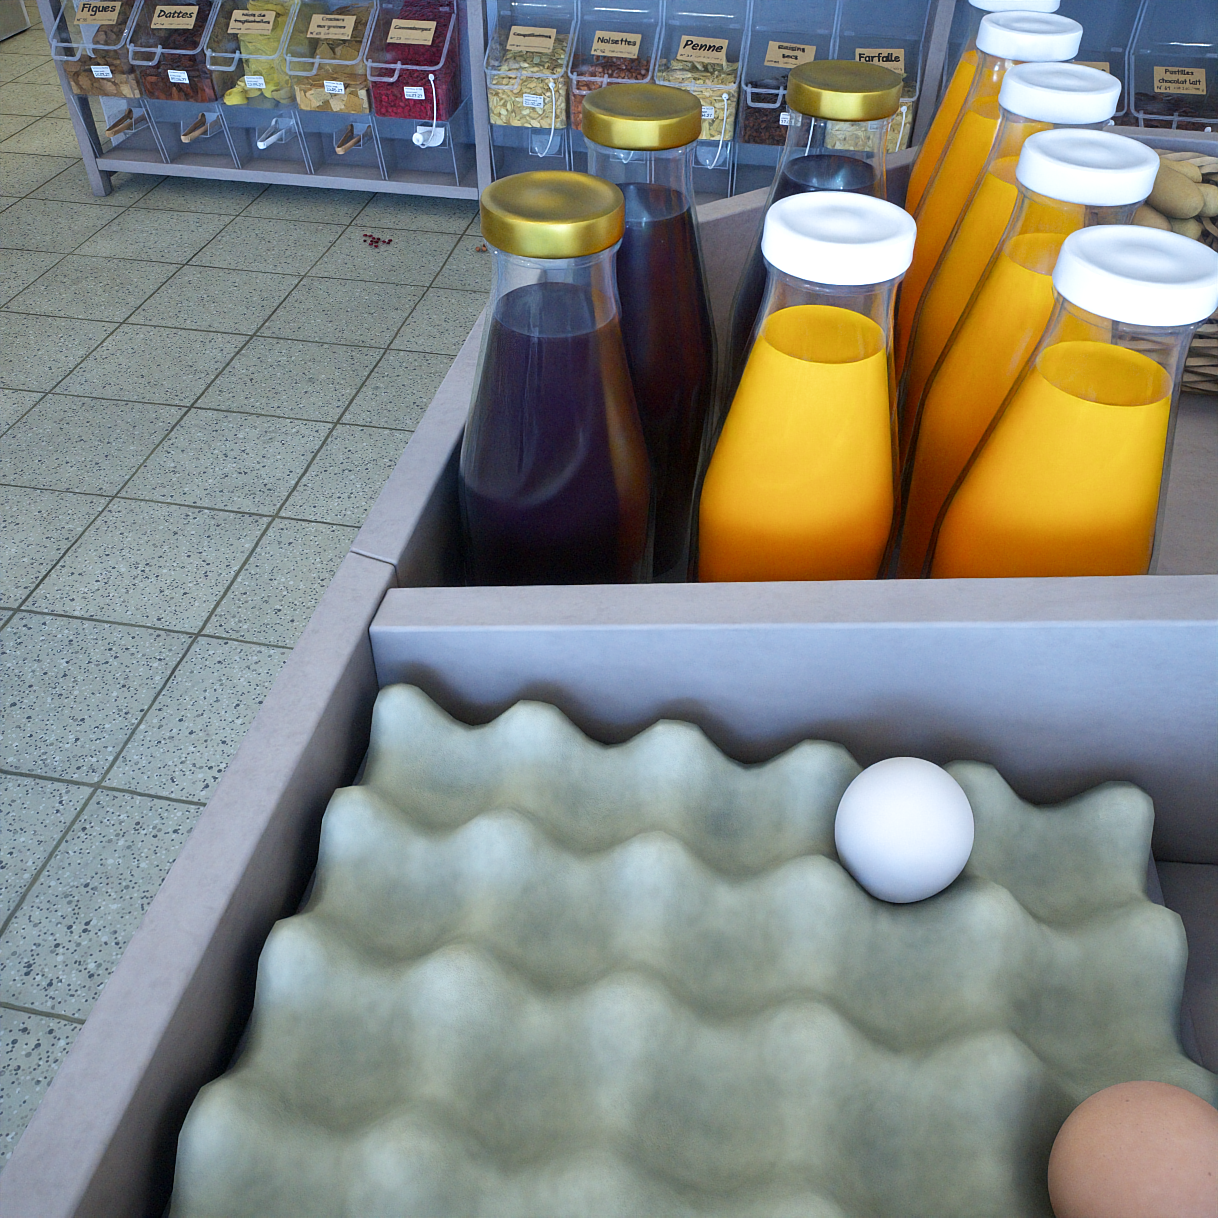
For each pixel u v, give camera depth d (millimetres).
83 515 1871
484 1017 312
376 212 2854
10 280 2535
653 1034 304
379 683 424
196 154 2874
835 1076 298
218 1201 278
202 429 2075
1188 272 355
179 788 1435
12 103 3469
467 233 2762
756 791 385
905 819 327
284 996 315
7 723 1515
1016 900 339
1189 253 366
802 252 370
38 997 1214
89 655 1617
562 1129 304
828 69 516
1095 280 354
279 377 2222
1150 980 323
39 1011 1202
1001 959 328
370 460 2004
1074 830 370
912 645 365
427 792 394
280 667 1604
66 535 1829
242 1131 282
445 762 398
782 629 371
